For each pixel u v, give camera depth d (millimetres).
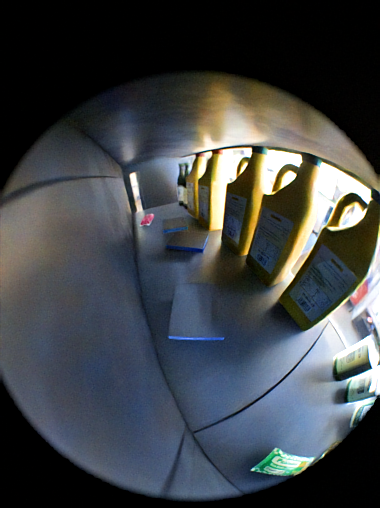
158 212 643
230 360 186
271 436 81
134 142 143
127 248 282
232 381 163
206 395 151
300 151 97
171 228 457
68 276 51
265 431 92
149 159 447
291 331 206
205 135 155
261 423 105
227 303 258
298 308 197
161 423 71
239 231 300
